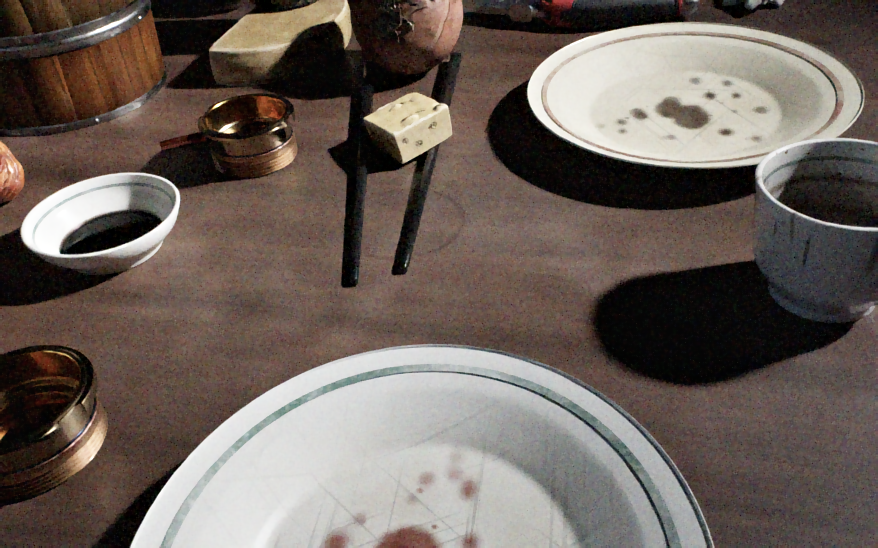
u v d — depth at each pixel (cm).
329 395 31.6
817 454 29.9
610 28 60.7
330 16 60.0
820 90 47.5
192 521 27.8
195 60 62.2
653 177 44.8
